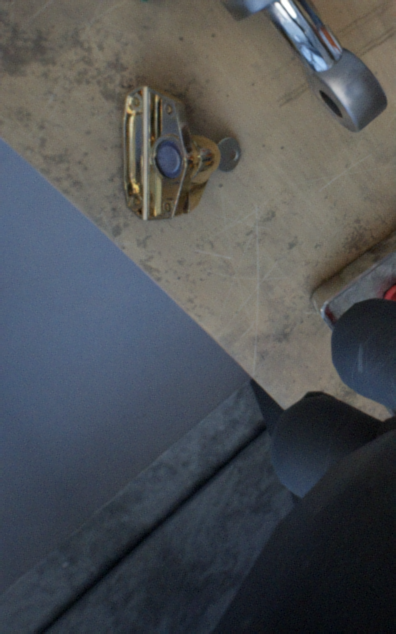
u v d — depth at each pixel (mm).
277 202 316
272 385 342
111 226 282
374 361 97
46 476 1159
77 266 1089
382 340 98
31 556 1185
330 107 287
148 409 1216
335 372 360
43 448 1144
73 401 1146
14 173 1011
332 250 339
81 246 1084
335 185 330
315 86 277
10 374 1086
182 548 1188
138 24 267
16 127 256
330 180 327
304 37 255
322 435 108
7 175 1008
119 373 1171
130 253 289
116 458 1211
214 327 318
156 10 269
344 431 109
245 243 314
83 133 267
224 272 313
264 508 1153
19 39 249
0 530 1147
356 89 262
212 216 302
